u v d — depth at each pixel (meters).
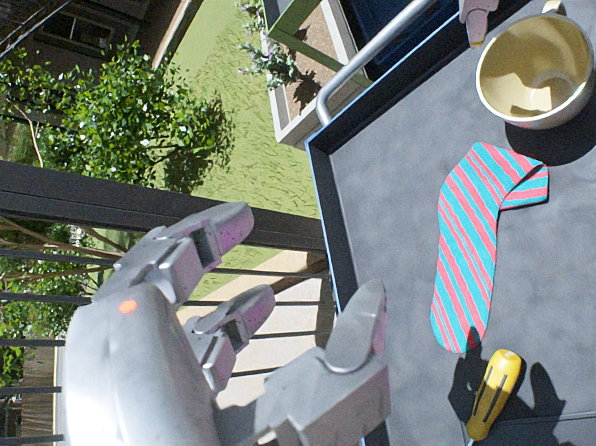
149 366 0.087
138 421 0.076
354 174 0.567
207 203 1.288
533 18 0.291
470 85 0.420
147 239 0.160
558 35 0.295
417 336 0.433
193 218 0.172
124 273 0.132
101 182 1.069
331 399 0.096
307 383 0.103
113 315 0.103
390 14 0.984
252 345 2.192
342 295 0.497
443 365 0.398
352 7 1.136
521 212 0.354
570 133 0.320
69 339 0.097
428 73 0.475
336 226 0.552
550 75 0.335
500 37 0.319
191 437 0.077
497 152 0.371
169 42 4.444
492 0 0.227
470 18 0.250
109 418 0.076
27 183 0.923
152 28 5.888
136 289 0.114
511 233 0.360
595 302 0.284
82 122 2.695
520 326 0.337
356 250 0.540
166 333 0.100
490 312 0.365
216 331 0.183
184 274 0.146
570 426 0.278
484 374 0.337
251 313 0.198
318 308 1.759
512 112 0.347
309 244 1.431
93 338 0.095
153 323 0.100
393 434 0.434
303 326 1.830
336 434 0.099
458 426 0.368
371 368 0.103
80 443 0.072
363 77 0.895
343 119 0.553
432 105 0.464
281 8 0.810
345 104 1.202
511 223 0.361
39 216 0.871
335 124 0.562
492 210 0.373
